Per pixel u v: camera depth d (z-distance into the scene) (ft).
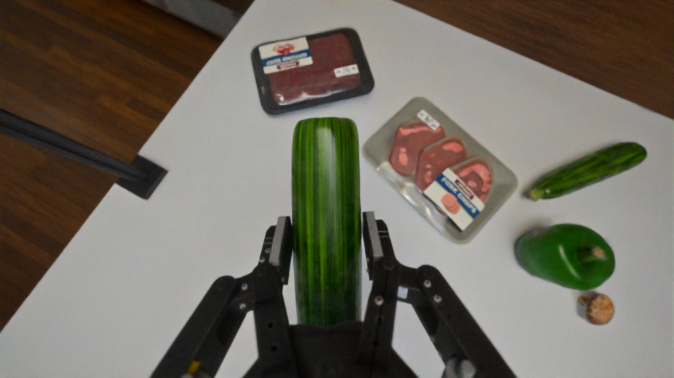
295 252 0.539
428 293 0.382
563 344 1.307
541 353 1.296
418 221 1.446
